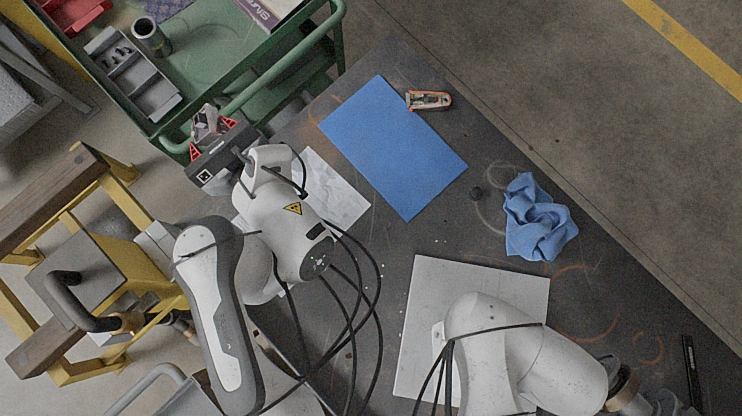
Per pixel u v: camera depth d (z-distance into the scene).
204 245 0.588
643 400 0.867
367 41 2.158
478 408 0.631
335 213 1.117
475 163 1.141
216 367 0.556
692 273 1.970
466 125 1.159
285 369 1.891
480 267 1.079
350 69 1.185
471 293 0.727
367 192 1.127
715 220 2.012
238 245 0.606
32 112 1.832
